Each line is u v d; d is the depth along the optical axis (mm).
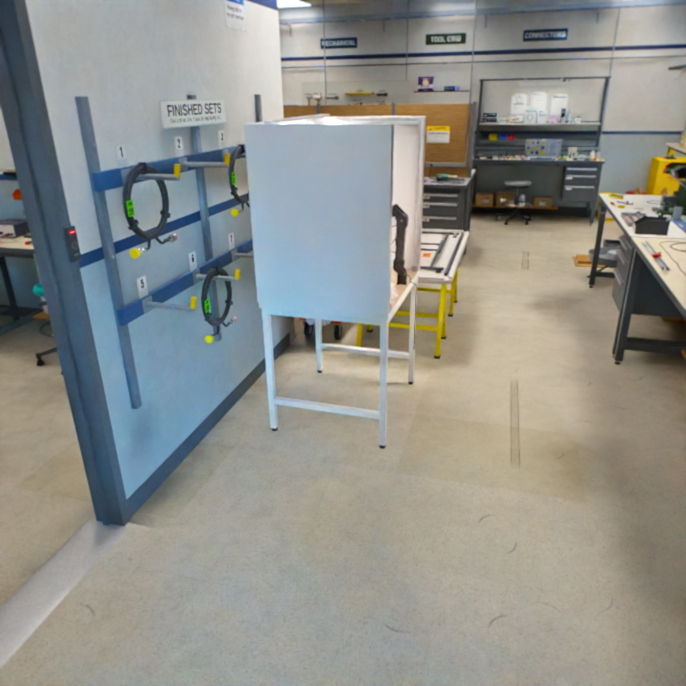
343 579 2328
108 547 2512
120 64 2326
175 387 2966
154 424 2812
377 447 3193
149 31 2484
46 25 1951
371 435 3306
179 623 2145
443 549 2473
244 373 3769
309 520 2653
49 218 2085
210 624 2139
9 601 2244
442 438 3266
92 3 2145
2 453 3193
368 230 2708
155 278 2703
